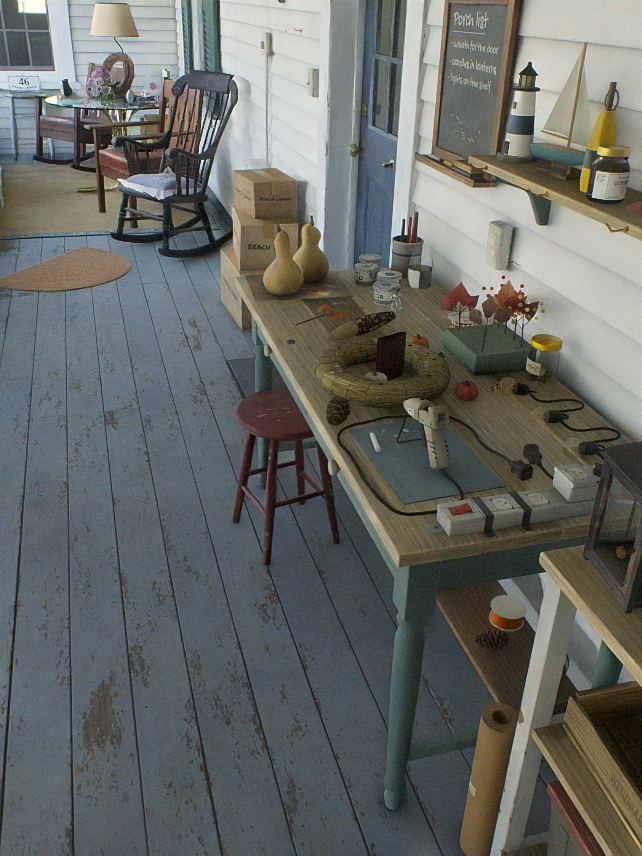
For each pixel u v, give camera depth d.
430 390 1.780
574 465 1.435
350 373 1.826
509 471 1.556
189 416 3.331
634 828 1.210
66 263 5.076
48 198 6.585
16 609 2.285
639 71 1.592
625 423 1.749
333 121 3.540
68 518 2.680
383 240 3.452
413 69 2.581
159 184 4.999
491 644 1.902
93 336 4.054
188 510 2.733
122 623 2.240
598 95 1.710
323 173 3.669
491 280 2.266
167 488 2.848
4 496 2.775
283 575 2.443
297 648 2.179
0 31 7.751
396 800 1.733
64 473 2.915
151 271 5.000
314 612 2.302
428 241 2.652
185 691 2.031
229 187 6.178
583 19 1.740
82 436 3.158
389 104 3.239
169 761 1.847
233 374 3.695
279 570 2.463
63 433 3.173
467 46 2.216
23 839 1.668
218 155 6.541
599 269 1.793
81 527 2.630
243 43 5.156
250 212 4.049
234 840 1.680
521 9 1.975
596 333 1.824
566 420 1.750
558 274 1.940
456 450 1.615
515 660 1.896
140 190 5.057
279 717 1.967
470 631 1.978
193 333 4.128
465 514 1.364
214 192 6.901
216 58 5.916
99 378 3.624
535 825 1.730
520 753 1.442
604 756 1.274
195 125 5.841
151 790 1.778
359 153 3.625
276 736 1.917
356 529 2.662
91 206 6.388
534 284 2.062
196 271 5.025
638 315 1.672
